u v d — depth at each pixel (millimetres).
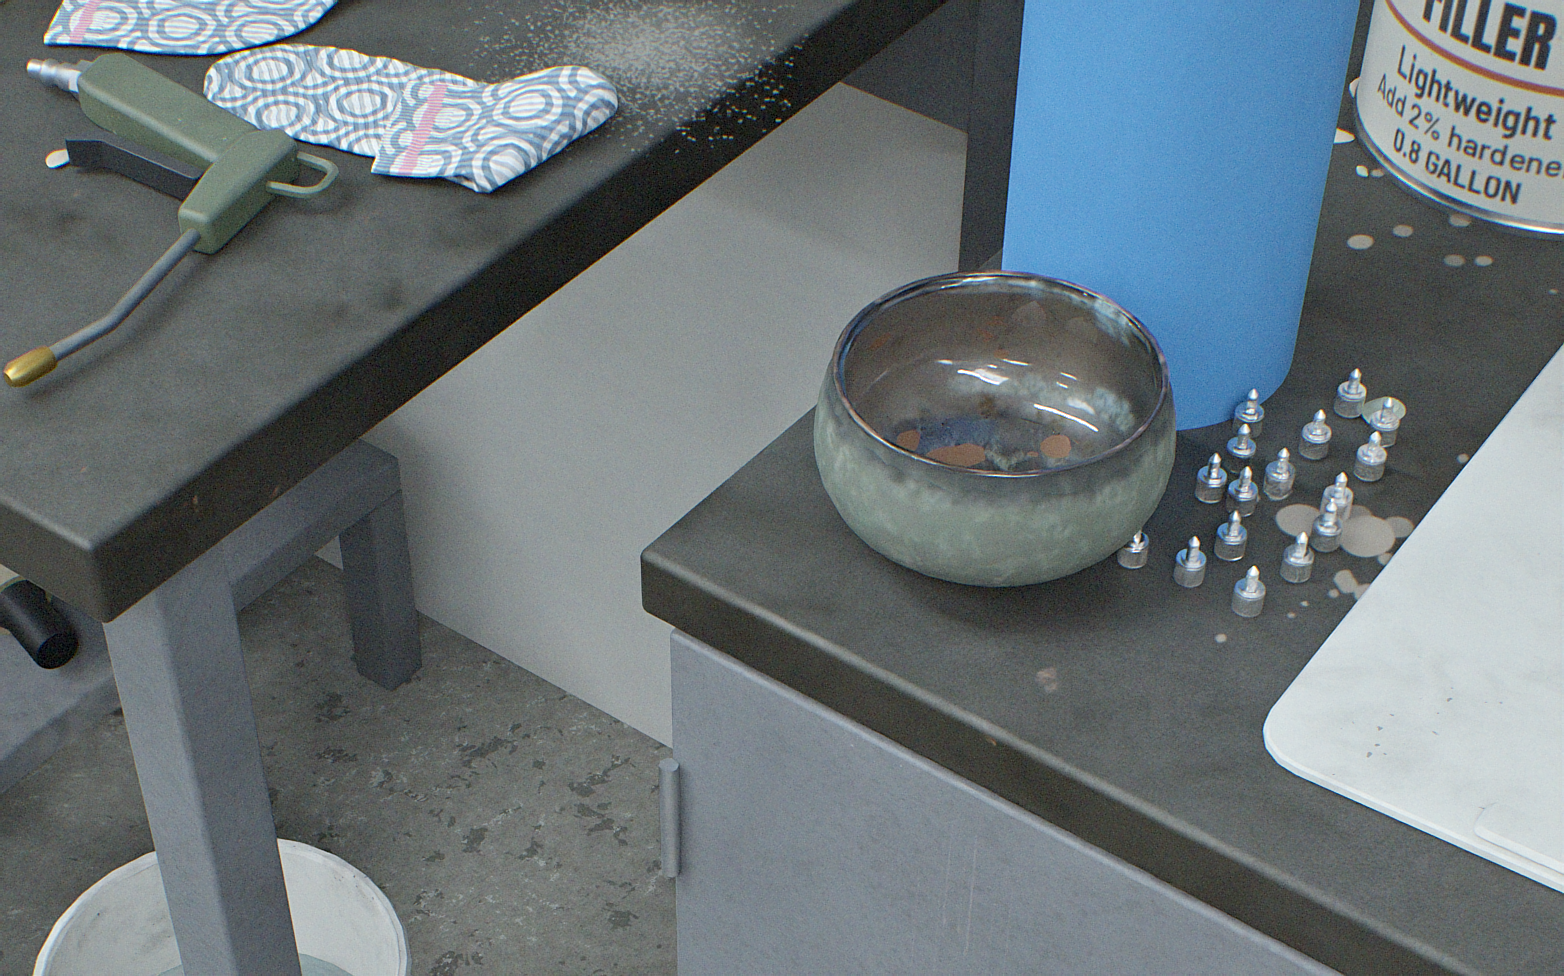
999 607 964
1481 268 1094
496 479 2125
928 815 977
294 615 2310
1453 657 937
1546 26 1042
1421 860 882
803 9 1229
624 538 2068
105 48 1213
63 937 1763
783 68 1215
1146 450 919
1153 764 912
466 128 1149
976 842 969
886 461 914
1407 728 915
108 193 1139
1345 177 1137
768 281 1796
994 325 994
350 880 1794
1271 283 992
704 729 1031
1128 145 942
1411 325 1070
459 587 2251
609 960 2052
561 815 2152
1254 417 1017
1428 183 1118
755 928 1094
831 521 995
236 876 1201
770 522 995
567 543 2118
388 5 1235
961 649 950
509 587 2205
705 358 1882
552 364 1993
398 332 1079
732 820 1057
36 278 1100
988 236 1543
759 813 1043
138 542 1011
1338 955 882
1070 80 941
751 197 1758
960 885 990
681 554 984
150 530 1013
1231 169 944
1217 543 976
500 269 1114
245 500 1050
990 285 975
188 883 1208
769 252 1779
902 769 970
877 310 963
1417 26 1086
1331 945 882
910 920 1023
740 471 1015
